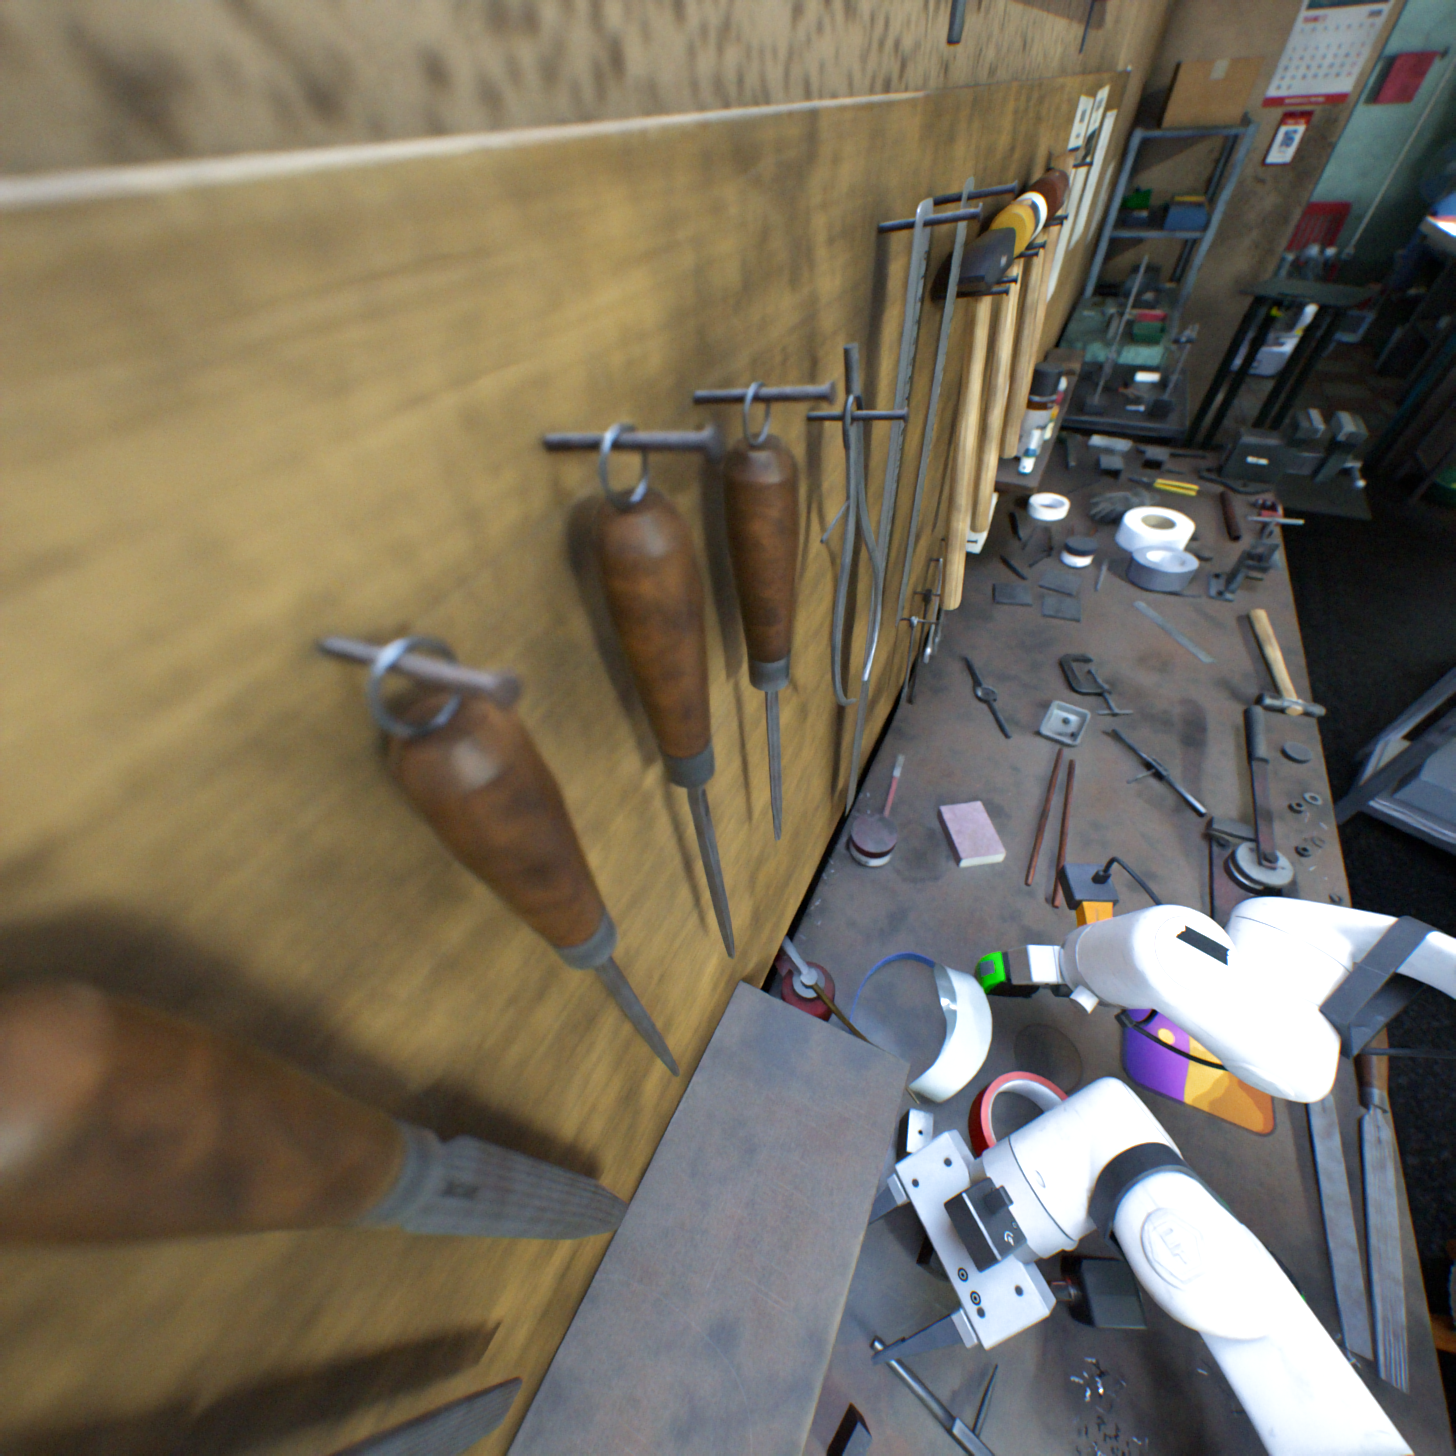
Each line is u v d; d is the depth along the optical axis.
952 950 0.804
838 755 0.644
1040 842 0.900
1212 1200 0.377
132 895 0.099
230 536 0.097
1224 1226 0.362
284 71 0.109
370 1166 0.123
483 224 0.118
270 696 0.109
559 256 0.137
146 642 0.091
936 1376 0.540
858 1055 0.490
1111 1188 0.402
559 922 0.164
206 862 0.108
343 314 0.101
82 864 0.092
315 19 0.111
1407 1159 1.302
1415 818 1.710
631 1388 0.370
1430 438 3.164
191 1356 0.137
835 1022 0.750
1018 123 0.507
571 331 0.146
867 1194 0.429
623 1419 0.361
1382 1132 0.635
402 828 0.146
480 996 0.195
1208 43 2.658
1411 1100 1.375
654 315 0.171
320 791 0.124
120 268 0.077
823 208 0.243
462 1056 0.196
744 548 0.220
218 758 0.105
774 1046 0.498
